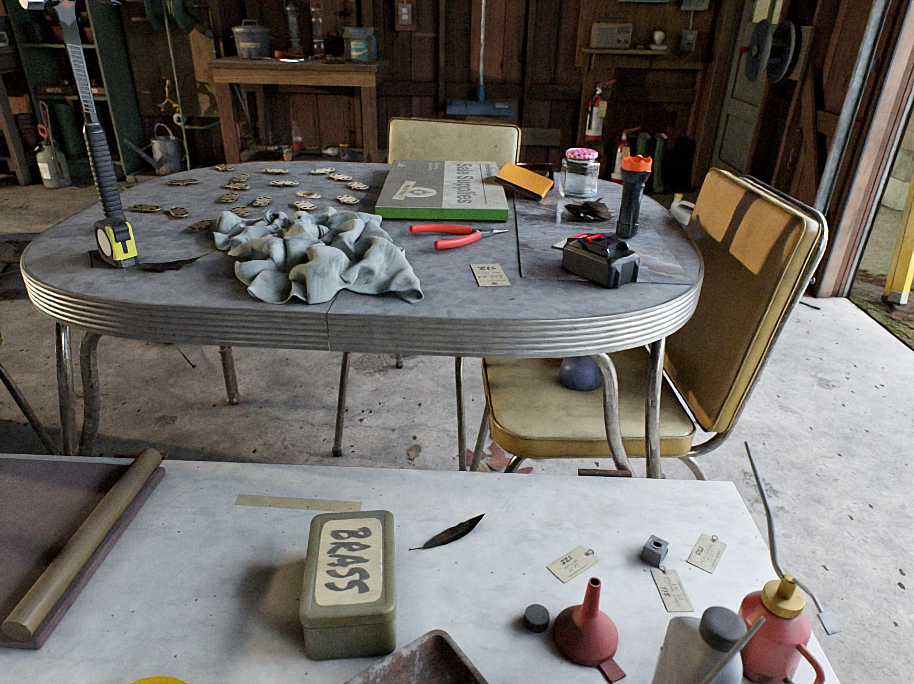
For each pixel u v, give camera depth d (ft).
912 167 13.441
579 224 4.211
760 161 11.887
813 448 6.201
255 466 3.524
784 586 2.316
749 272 3.642
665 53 13.525
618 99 14.862
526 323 2.914
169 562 2.910
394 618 2.440
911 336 8.389
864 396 7.067
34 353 7.550
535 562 2.954
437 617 2.677
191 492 3.328
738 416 3.879
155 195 4.657
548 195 4.850
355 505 3.264
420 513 3.224
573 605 2.672
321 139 15.686
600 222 4.235
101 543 2.935
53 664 2.454
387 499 3.310
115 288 3.146
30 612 2.478
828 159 8.733
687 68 14.310
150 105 15.089
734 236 3.858
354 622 2.393
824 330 8.526
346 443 6.123
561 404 4.075
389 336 2.966
